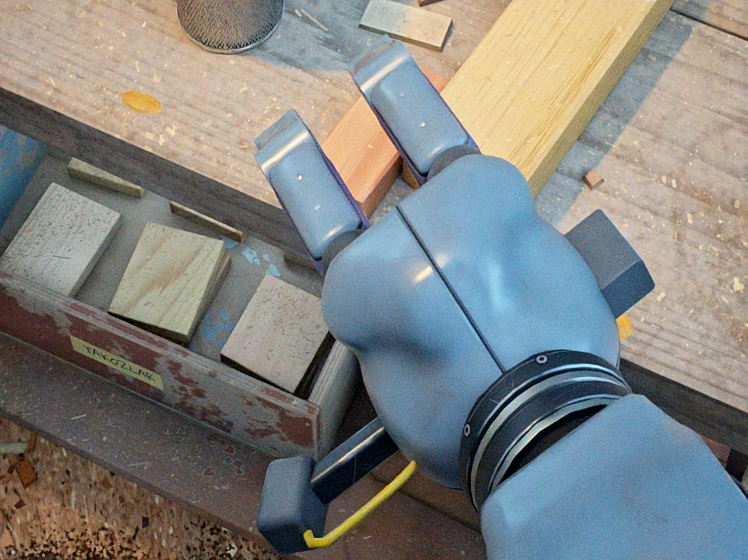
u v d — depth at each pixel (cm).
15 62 83.6
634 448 45.1
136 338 134.7
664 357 75.3
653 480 43.4
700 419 76.6
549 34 80.8
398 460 134.5
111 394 143.5
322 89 82.8
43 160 154.7
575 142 81.3
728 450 137.0
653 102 82.6
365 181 77.4
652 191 79.9
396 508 138.3
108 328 135.2
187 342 143.2
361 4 85.6
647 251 78.2
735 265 77.8
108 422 142.1
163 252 146.3
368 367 53.4
